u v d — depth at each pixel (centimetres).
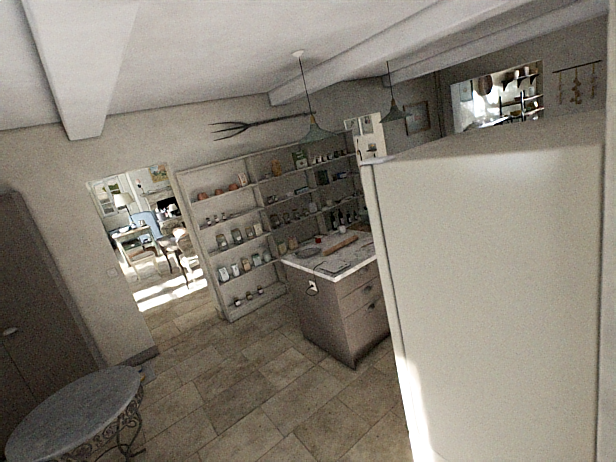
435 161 83.0
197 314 443.1
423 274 100.0
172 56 195.8
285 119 433.6
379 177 100.5
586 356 70.3
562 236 65.9
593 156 57.6
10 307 256.3
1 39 128.2
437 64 448.8
